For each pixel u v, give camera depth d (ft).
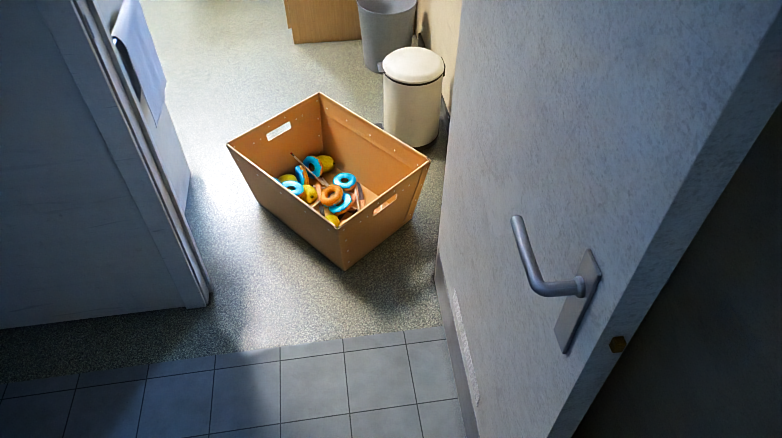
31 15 3.677
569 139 2.278
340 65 9.474
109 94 4.115
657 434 3.439
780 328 2.390
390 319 6.064
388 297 6.259
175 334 5.939
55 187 4.719
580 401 2.579
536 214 2.744
